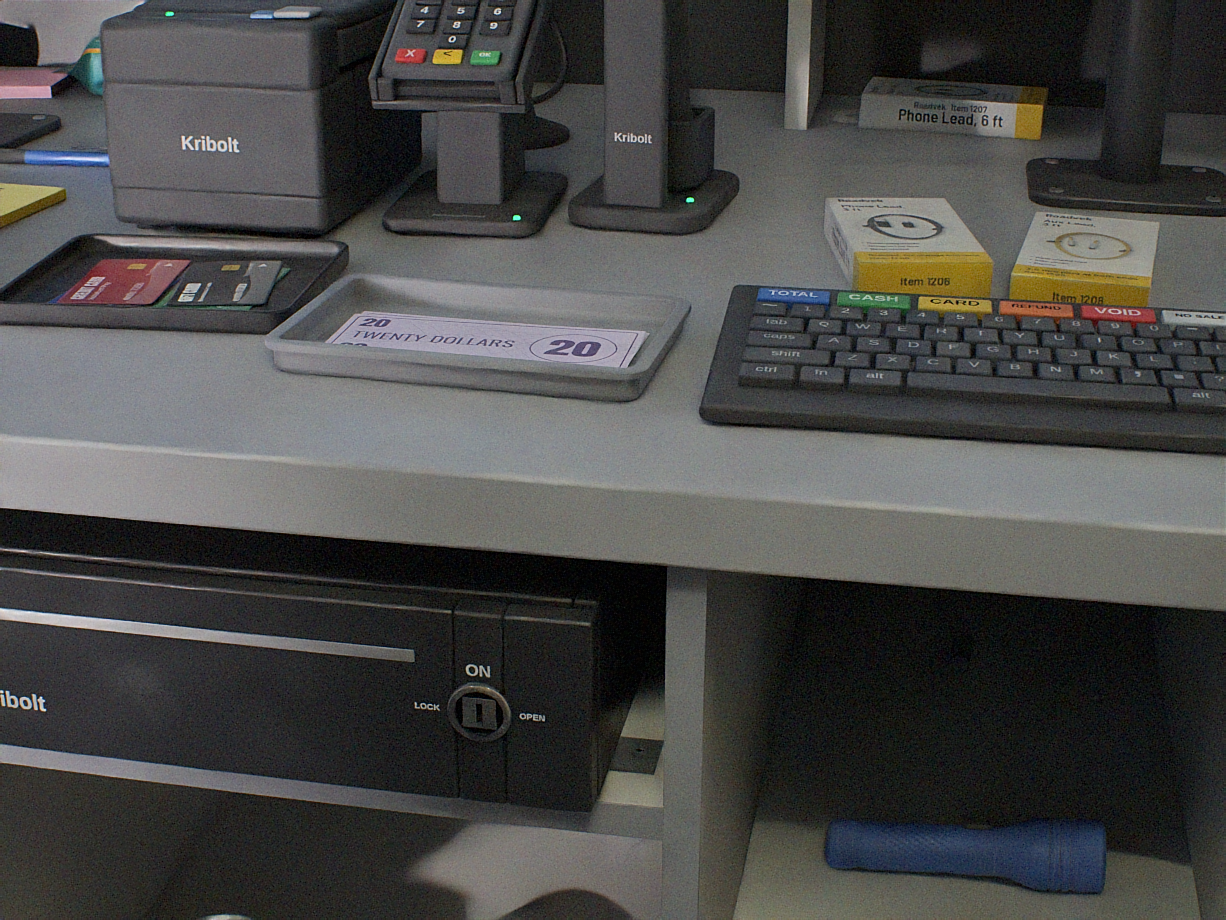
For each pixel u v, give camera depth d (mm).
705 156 1193
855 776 1209
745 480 783
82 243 1090
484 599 838
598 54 1604
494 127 1151
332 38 1097
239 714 865
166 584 846
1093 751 1238
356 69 1145
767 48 1577
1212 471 795
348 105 1134
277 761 871
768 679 1194
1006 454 812
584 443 820
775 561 778
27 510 916
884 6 1550
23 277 1013
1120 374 855
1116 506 759
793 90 1424
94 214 1188
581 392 868
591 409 860
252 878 1362
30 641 872
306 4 1137
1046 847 1069
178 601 848
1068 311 921
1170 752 1236
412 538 805
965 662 1330
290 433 829
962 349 879
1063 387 840
